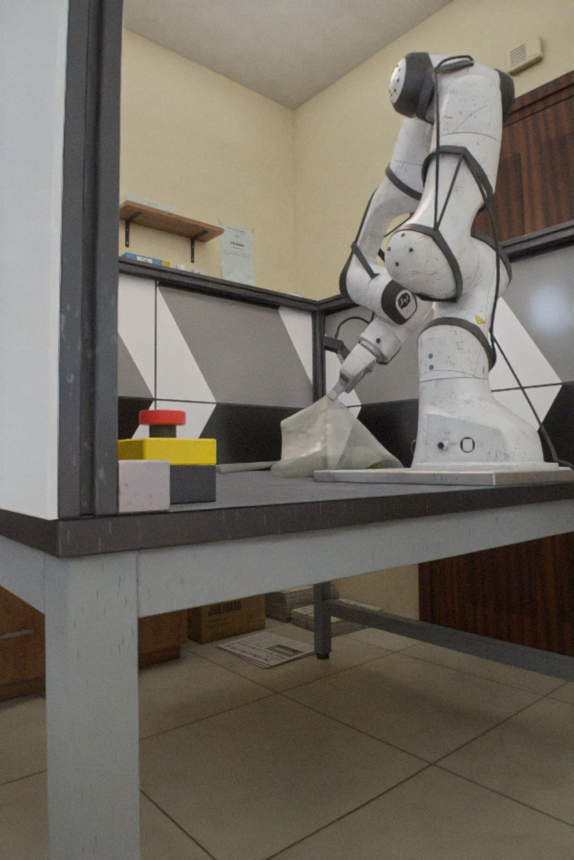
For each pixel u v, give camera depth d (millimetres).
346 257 2912
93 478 373
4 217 453
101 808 370
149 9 2477
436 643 1769
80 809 361
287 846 1096
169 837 1125
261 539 464
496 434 815
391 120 2701
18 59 440
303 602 2744
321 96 3079
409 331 1277
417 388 1921
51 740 387
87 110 385
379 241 1249
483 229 2315
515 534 719
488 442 822
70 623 364
